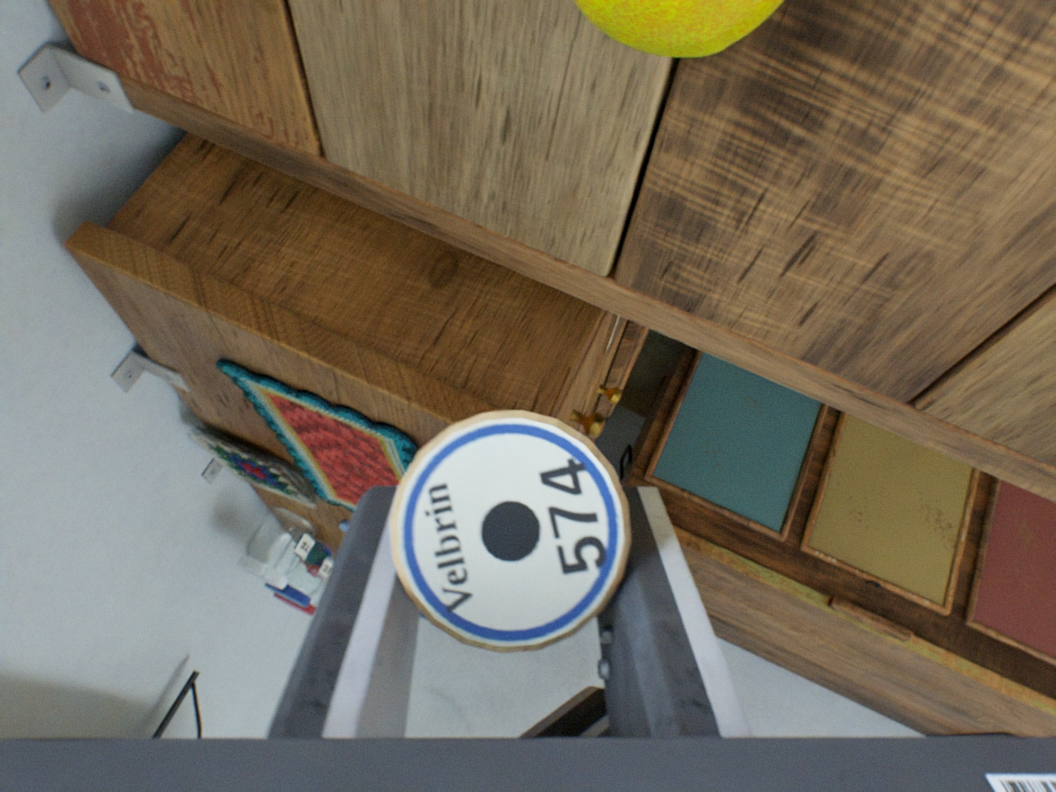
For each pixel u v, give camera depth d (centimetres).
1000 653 133.3
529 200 39.7
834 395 42.3
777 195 32.4
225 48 40.1
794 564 137.5
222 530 100.4
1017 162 26.7
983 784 5.5
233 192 56.4
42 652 73.8
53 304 56.4
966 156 27.3
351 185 45.6
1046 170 26.5
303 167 46.2
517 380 51.5
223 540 102.0
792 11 25.7
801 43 26.5
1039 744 5.8
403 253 55.1
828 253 33.9
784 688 179.5
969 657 132.7
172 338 58.6
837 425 149.1
